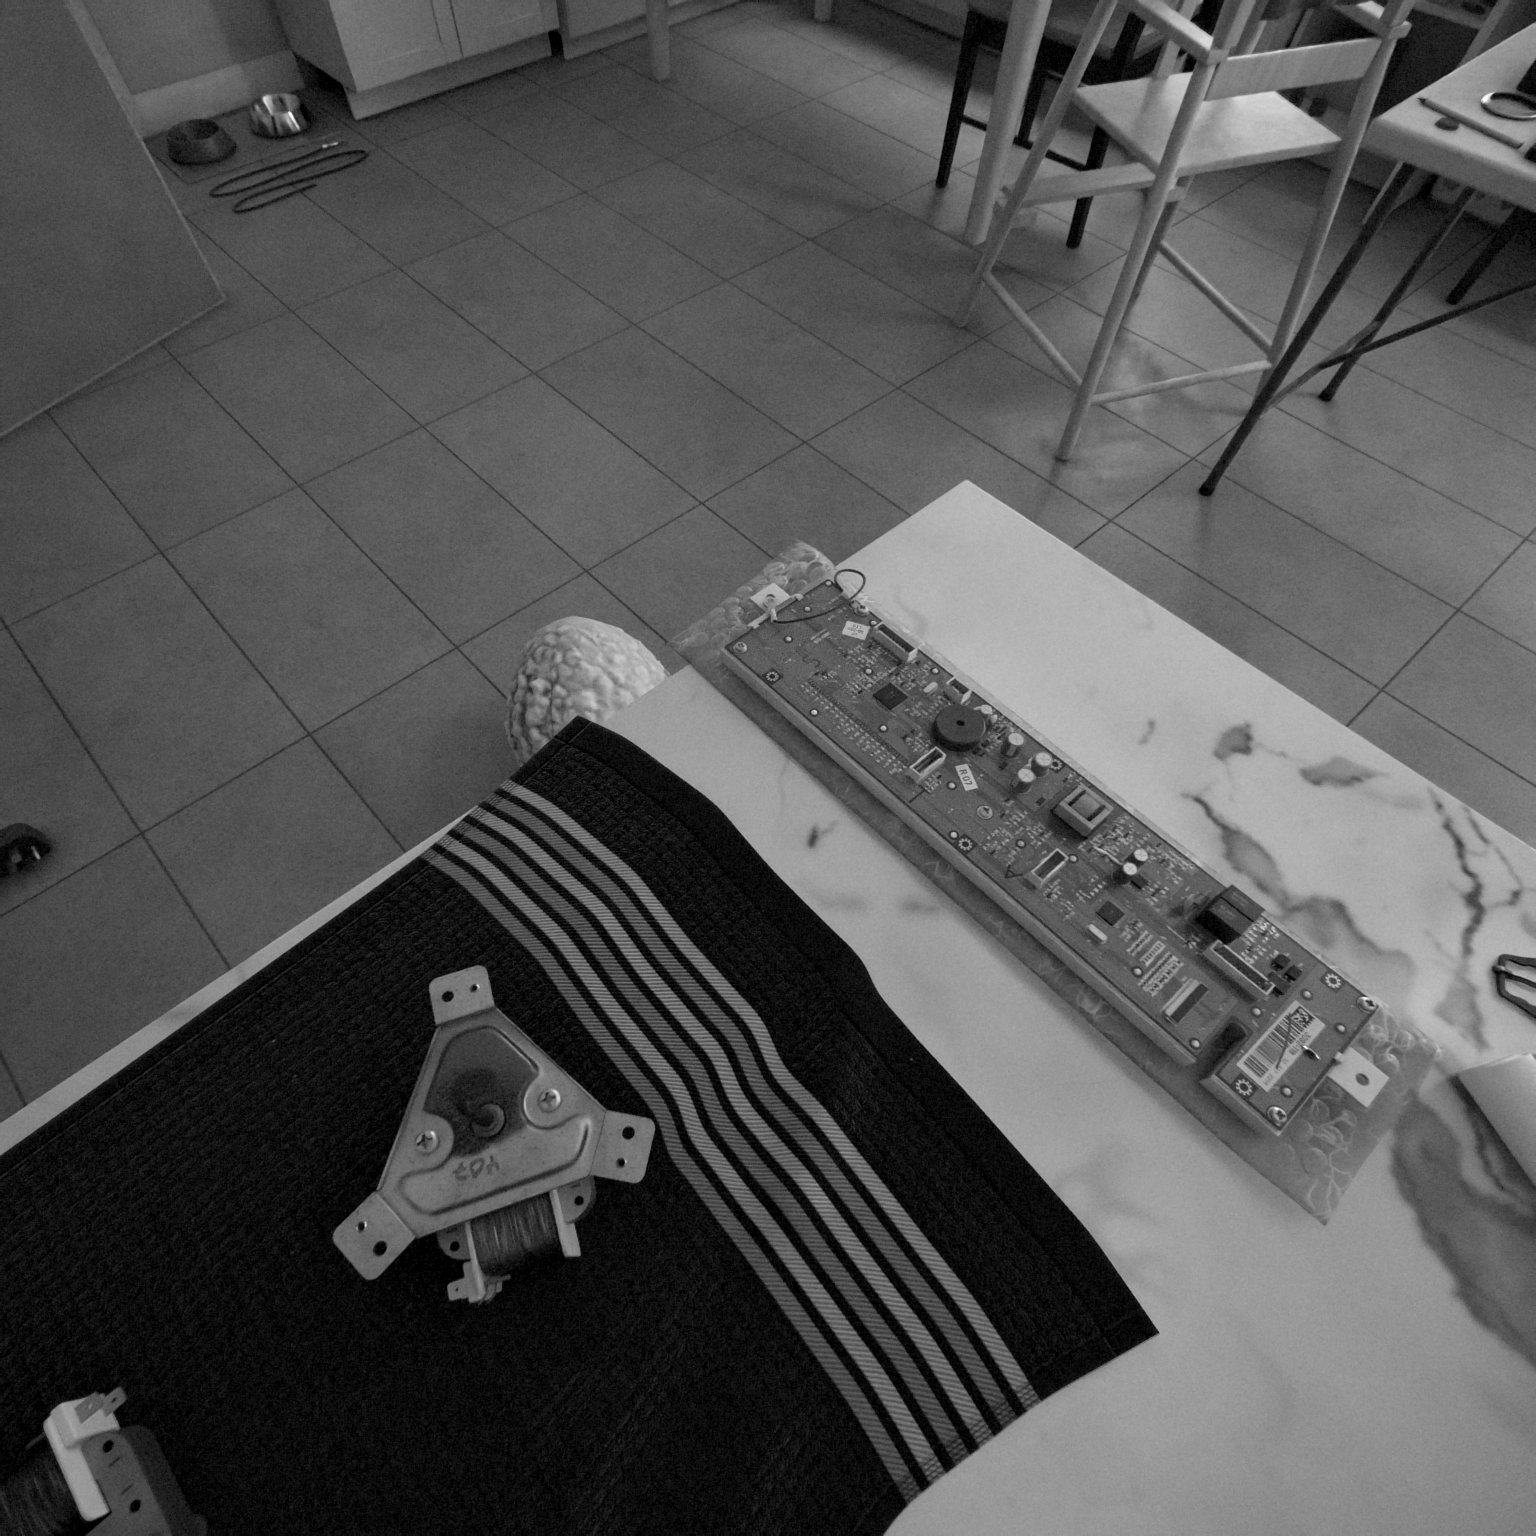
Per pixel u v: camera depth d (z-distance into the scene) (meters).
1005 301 2.041
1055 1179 0.394
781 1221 0.376
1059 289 2.334
